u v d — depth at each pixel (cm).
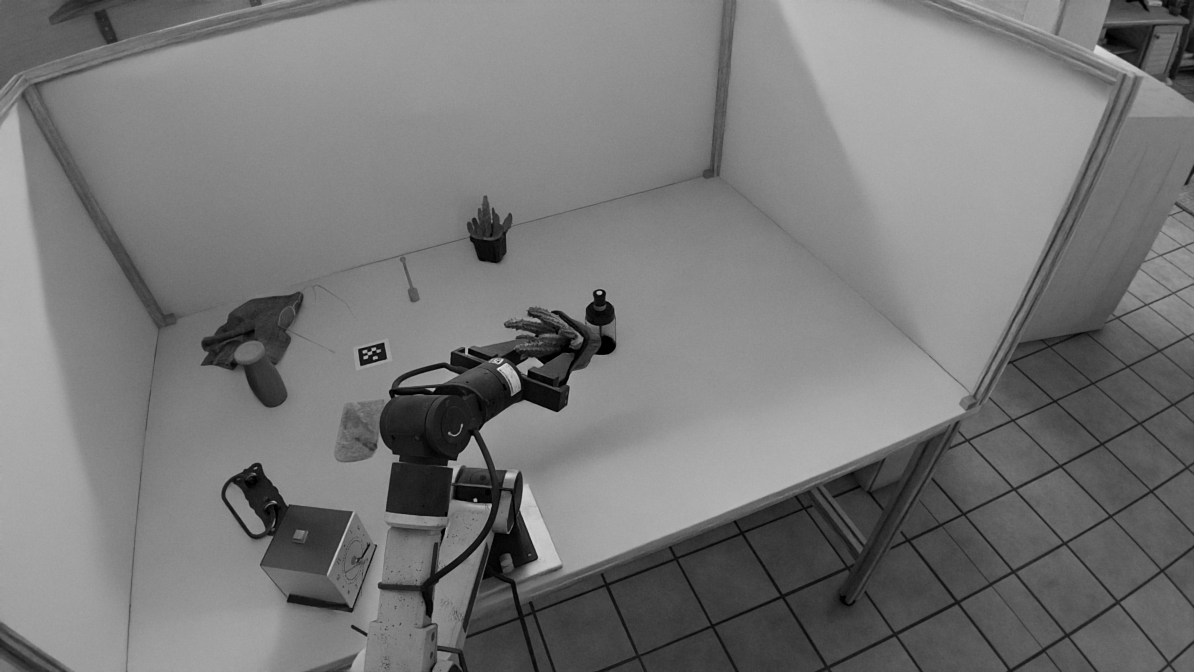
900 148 105.1
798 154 131.4
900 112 102.4
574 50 130.7
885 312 121.4
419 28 117.1
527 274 138.9
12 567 65.2
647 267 137.8
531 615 163.3
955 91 90.9
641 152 152.9
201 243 128.0
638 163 154.6
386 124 126.8
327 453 106.7
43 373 84.2
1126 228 188.4
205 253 129.7
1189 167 173.8
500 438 106.6
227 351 126.2
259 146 120.2
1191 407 193.1
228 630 85.0
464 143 135.4
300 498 100.5
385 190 135.8
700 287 131.7
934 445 112.2
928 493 180.3
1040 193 83.1
